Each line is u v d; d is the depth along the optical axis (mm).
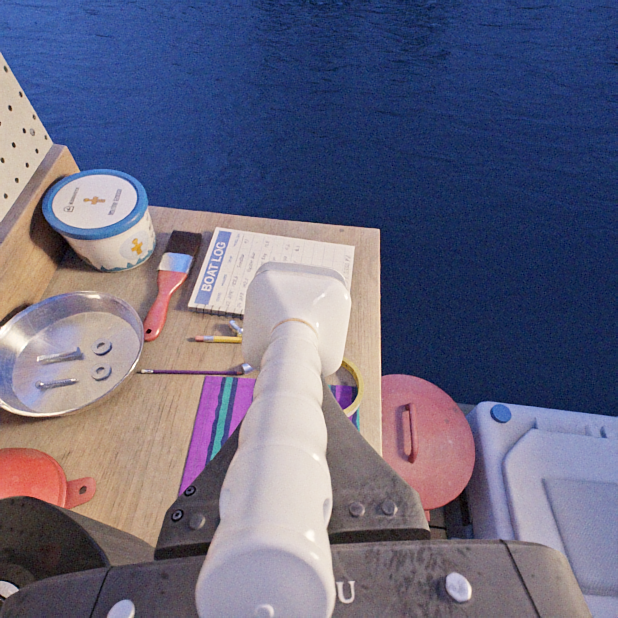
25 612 111
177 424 476
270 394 132
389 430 984
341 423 163
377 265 615
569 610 107
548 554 117
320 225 654
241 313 546
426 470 942
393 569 112
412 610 105
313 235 642
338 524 129
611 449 961
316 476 102
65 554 243
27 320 504
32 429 469
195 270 595
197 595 83
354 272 606
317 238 639
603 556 844
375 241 640
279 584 81
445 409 1026
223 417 481
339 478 142
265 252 605
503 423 1016
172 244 603
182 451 460
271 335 199
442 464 951
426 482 932
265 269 247
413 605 106
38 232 543
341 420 165
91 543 246
